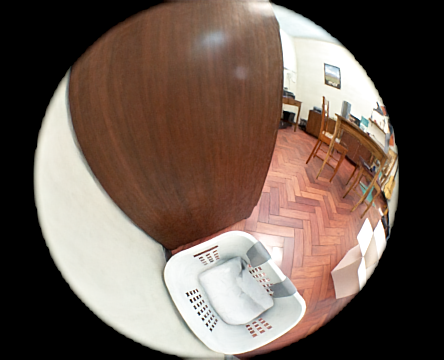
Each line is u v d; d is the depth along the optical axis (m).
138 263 0.233
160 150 0.231
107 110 0.121
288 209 0.737
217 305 0.287
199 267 0.462
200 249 0.366
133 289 0.131
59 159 0.053
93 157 0.149
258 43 0.133
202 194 0.379
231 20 0.069
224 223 0.603
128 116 0.155
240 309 0.270
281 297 0.210
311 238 0.529
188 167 0.292
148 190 0.275
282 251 0.519
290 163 1.172
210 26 0.081
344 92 0.766
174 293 0.227
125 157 0.197
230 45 0.131
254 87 0.224
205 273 0.435
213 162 0.319
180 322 0.144
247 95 0.234
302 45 0.776
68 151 0.082
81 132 0.102
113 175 0.201
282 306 0.197
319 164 1.152
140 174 0.239
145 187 0.265
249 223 0.694
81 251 0.060
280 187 0.909
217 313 0.278
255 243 0.363
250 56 0.161
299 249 0.499
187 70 0.150
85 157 0.135
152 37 0.064
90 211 0.137
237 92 0.220
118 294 0.075
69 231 0.052
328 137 0.763
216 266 0.491
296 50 1.076
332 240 0.452
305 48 0.793
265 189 0.905
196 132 0.245
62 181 0.062
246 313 0.240
